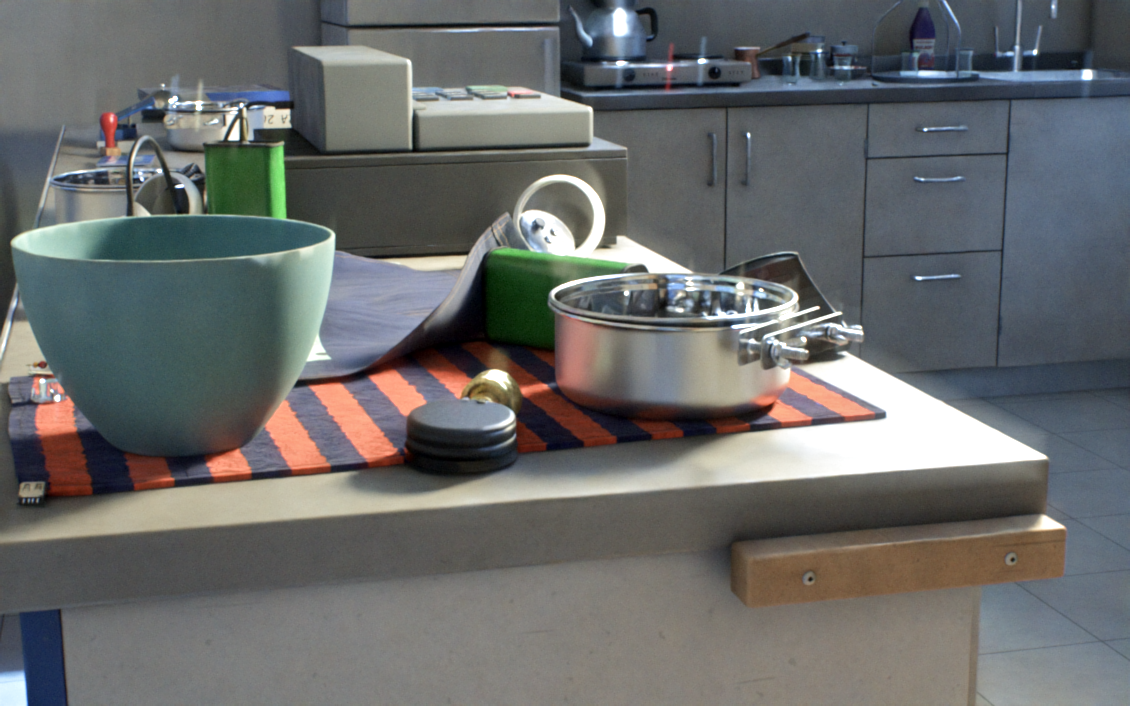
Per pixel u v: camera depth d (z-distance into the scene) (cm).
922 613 99.9
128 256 107.4
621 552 93.4
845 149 464.4
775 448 100.9
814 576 93.0
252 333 94.3
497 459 96.3
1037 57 526.4
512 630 93.9
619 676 96.1
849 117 462.7
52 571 86.1
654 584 95.4
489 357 123.2
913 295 478.6
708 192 457.6
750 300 115.1
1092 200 485.8
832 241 469.2
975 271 481.6
